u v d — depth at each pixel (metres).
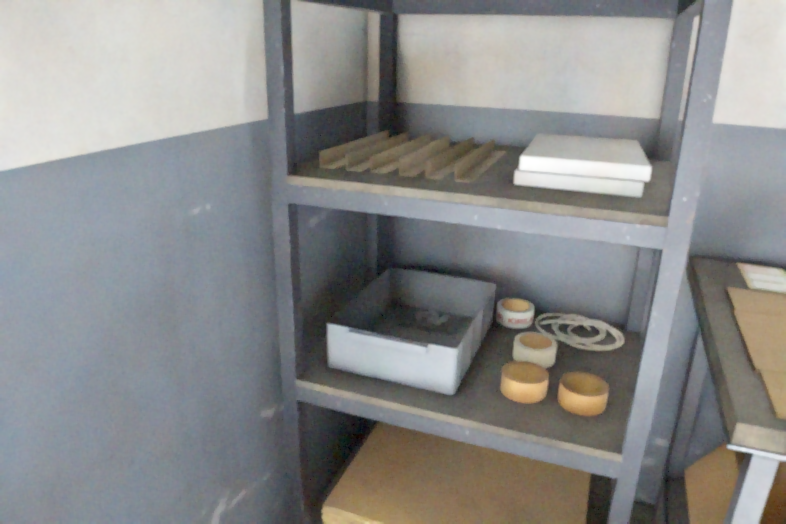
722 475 1.314
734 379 0.942
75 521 0.906
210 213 1.128
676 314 1.613
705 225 1.513
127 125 0.901
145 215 0.967
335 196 1.160
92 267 0.877
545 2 1.429
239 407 1.323
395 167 1.269
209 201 1.120
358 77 1.663
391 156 1.318
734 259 1.513
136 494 1.035
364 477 1.624
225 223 1.178
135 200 0.941
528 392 1.267
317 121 1.476
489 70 1.589
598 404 1.227
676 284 0.975
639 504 1.827
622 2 1.367
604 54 1.472
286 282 1.271
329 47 1.477
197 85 1.039
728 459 1.338
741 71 1.372
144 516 1.063
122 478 0.996
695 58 0.861
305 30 1.356
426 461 1.694
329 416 1.816
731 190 1.464
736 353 1.026
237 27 1.119
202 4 1.017
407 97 1.698
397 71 1.683
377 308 1.664
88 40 0.808
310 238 1.532
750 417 0.841
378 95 1.727
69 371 0.861
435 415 1.241
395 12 1.571
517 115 1.601
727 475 1.298
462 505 1.529
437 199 1.084
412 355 1.301
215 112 1.097
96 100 0.838
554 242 1.676
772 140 1.394
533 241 1.698
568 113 1.551
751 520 0.921
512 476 1.638
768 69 1.350
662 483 1.679
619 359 1.465
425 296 1.704
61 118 0.788
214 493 1.273
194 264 1.105
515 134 1.619
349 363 1.371
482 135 1.654
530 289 1.748
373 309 1.635
